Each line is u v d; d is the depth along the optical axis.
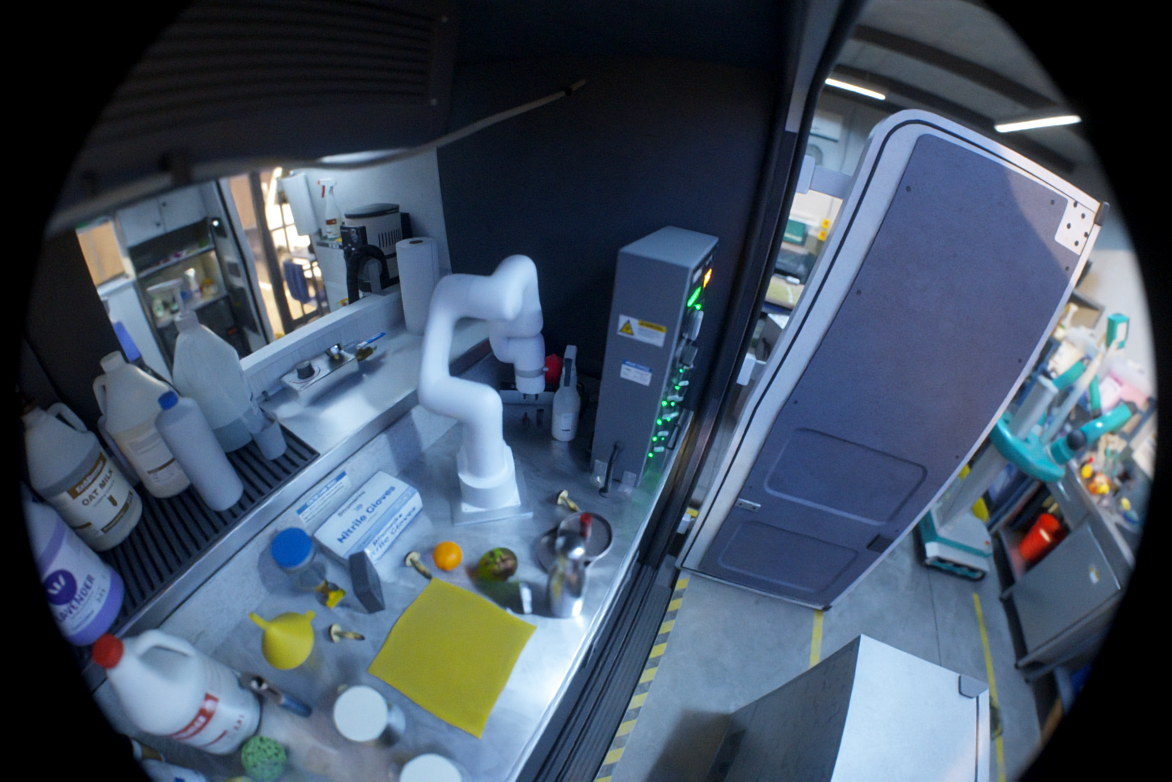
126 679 0.222
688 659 1.431
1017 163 0.513
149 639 0.270
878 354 0.928
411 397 0.883
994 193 0.576
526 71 0.790
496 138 0.949
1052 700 0.948
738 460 1.318
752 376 1.187
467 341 1.131
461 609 0.646
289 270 2.896
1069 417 1.679
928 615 1.524
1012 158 0.514
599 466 0.943
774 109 0.621
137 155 0.179
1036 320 0.657
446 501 0.847
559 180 0.965
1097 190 1.383
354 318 1.017
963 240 0.674
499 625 0.632
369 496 0.749
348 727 0.381
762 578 1.598
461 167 1.053
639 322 0.705
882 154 0.673
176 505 0.511
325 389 0.860
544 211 1.046
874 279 0.833
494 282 0.673
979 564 1.594
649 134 0.794
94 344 0.416
